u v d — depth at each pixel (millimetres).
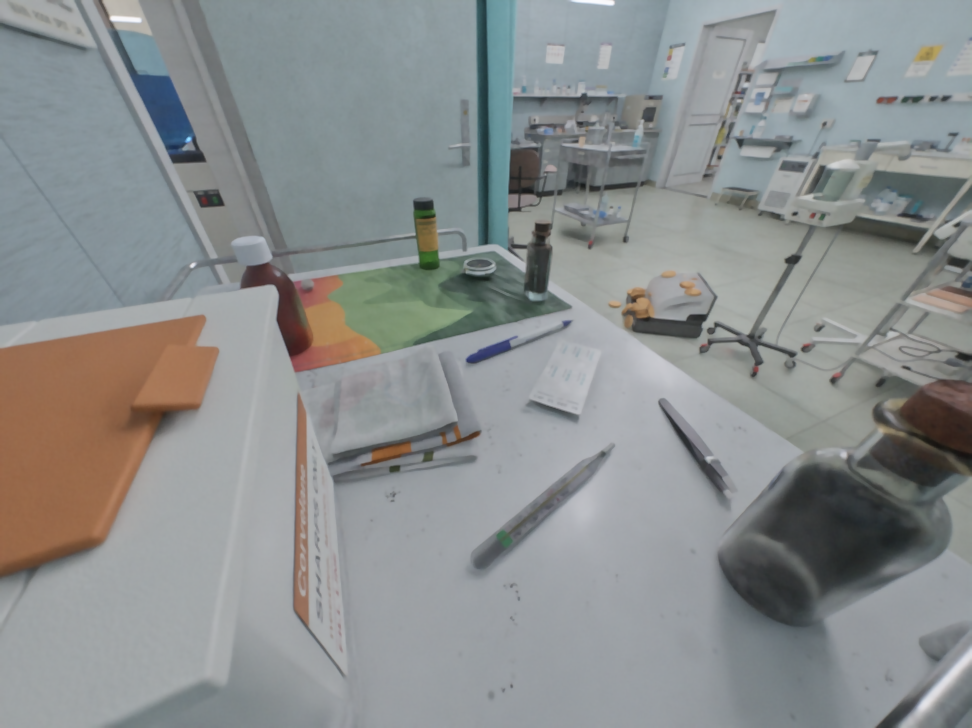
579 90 5152
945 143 3201
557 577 180
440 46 1412
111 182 398
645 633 161
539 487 223
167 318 119
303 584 95
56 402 80
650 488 222
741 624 163
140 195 453
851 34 3566
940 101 3163
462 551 191
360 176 1516
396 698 144
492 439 256
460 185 1757
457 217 1841
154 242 457
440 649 157
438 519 206
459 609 169
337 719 109
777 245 3465
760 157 4531
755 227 3987
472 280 493
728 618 165
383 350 351
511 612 168
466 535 198
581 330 381
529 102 5120
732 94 6194
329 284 487
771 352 1964
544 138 4923
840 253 3258
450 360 311
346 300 445
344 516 209
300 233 1519
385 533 200
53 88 344
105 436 71
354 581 180
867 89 3554
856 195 1432
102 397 81
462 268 531
